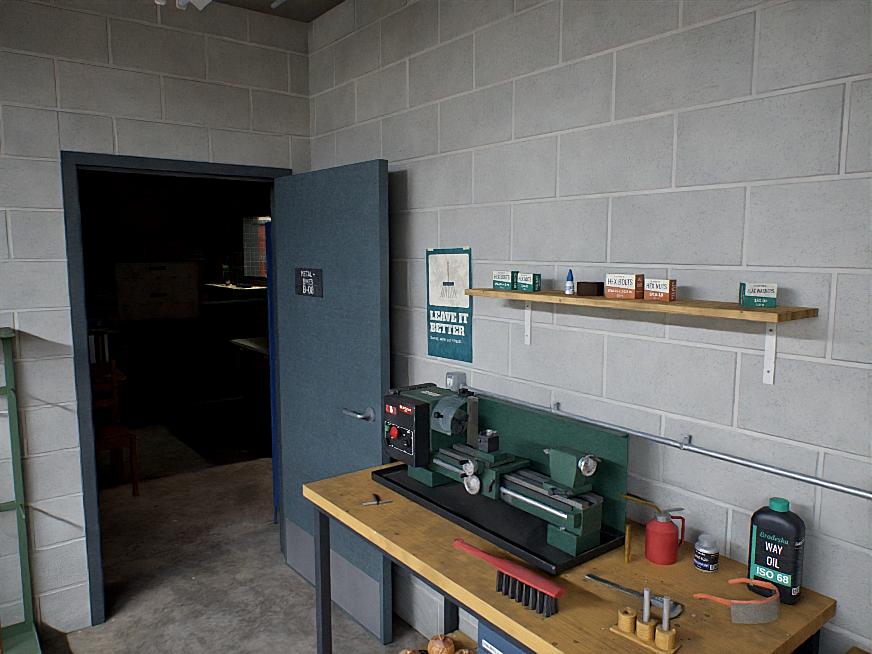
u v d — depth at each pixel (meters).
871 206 1.351
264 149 3.163
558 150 2.016
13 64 2.515
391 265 2.797
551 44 2.002
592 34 1.878
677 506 1.768
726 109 1.581
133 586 3.218
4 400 2.600
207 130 2.988
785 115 1.473
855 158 1.368
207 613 2.980
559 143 2.011
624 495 1.599
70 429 2.756
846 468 1.425
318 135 3.242
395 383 2.839
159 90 2.846
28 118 2.561
